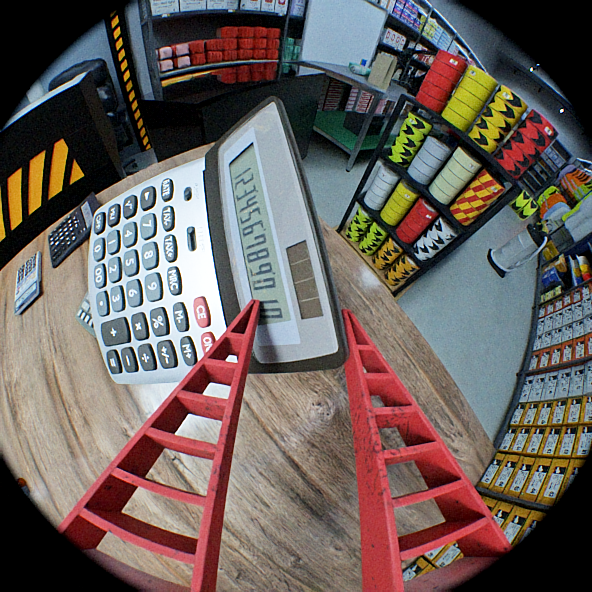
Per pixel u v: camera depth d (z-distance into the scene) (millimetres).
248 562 187
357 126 1742
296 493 264
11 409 177
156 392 297
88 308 298
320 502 260
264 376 342
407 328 419
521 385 1097
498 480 657
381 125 1819
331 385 351
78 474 187
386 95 1094
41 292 306
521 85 2590
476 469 296
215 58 1033
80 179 423
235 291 108
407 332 416
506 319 1468
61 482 163
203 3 546
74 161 368
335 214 1553
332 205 1591
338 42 1250
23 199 291
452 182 639
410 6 893
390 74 1041
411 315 1297
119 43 600
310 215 77
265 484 265
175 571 146
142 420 272
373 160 864
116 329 115
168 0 409
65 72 430
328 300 76
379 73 1060
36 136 215
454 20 1270
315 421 322
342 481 281
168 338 117
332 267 450
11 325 249
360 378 65
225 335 74
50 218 415
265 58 1280
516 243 1419
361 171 1895
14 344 238
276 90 785
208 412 56
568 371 732
